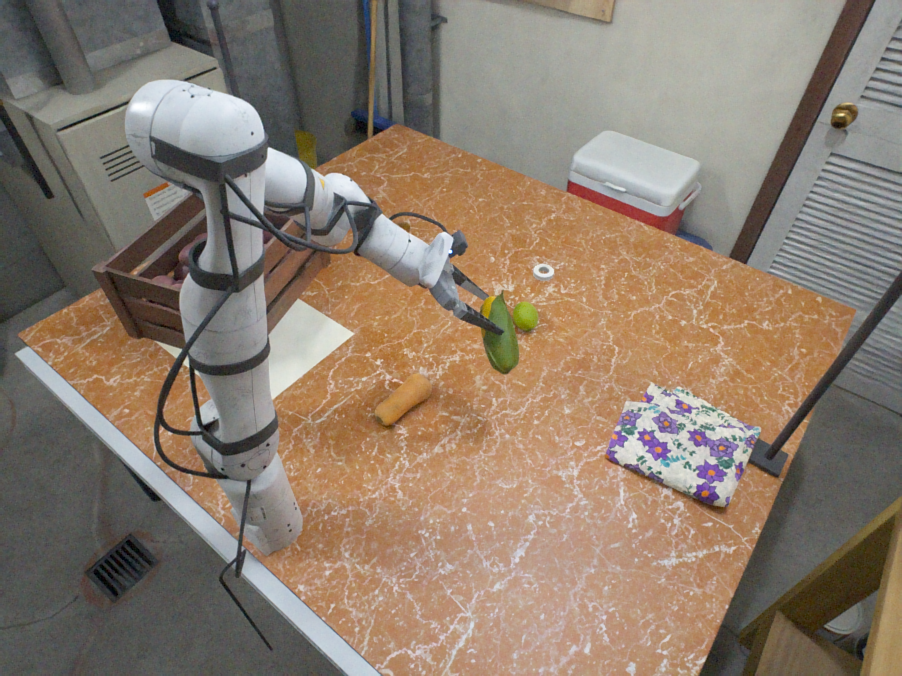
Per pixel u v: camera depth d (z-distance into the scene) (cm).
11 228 227.0
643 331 136.4
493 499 106.6
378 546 100.3
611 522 104.0
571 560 99.2
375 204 85.3
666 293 145.5
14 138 151.8
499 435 116.1
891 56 155.9
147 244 128.4
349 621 92.0
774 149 186.4
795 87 172.9
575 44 204.8
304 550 99.6
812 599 132.0
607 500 106.9
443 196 173.1
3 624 161.4
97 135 159.3
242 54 194.4
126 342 131.5
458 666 87.9
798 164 184.8
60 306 246.9
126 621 162.4
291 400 121.2
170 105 51.3
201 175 52.0
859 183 178.7
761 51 172.7
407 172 181.9
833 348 133.6
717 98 187.5
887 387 211.6
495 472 110.4
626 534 102.5
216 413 78.5
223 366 66.7
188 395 121.7
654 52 190.7
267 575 97.0
